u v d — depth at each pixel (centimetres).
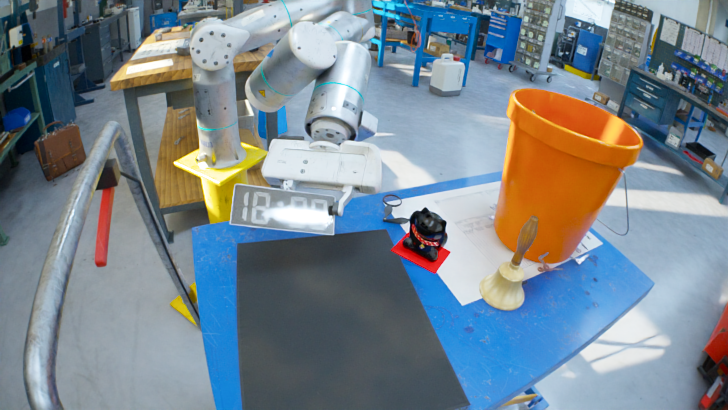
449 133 308.3
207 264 56.7
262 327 47.6
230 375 40.7
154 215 57.1
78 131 207.1
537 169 54.6
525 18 524.3
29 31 208.0
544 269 62.4
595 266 64.0
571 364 123.9
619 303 55.4
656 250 191.0
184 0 677.5
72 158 206.5
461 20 391.7
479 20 574.9
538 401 92.4
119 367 103.4
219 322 47.5
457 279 59.4
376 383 42.2
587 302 55.7
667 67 342.2
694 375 108.4
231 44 78.7
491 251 66.1
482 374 44.2
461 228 71.4
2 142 153.8
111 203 39.2
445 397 40.8
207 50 76.7
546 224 58.0
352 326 49.5
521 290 55.5
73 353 101.2
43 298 17.8
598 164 48.2
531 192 57.3
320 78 63.0
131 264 147.8
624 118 384.9
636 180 277.0
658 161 329.7
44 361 14.4
